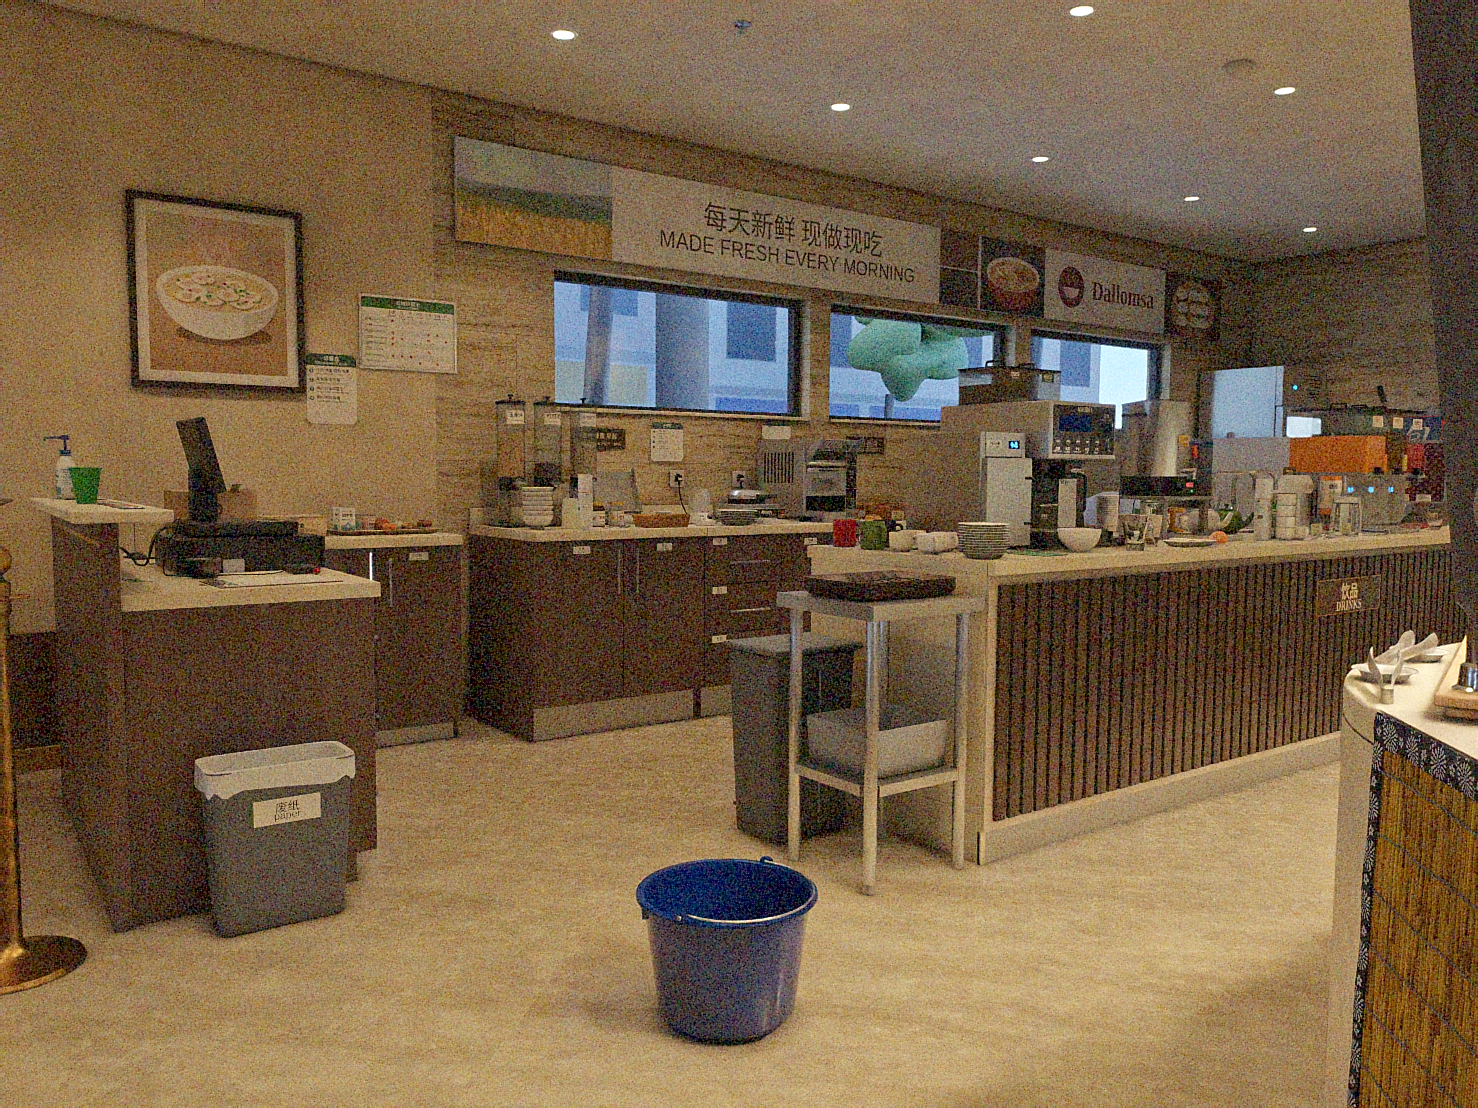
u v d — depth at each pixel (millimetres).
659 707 5112
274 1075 2116
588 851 3376
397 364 4946
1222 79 4795
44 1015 2343
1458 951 1216
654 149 5643
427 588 4648
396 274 4920
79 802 3394
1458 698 1396
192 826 2863
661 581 5004
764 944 2194
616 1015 2359
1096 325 7796
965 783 3229
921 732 3171
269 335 4616
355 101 4770
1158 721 3723
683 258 5749
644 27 4275
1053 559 3340
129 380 4338
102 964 2585
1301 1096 2067
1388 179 6390
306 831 2816
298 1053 2197
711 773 4261
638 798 3928
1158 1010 2396
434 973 2550
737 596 5258
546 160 5269
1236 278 8796
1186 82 4835
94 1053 2192
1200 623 3833
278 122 4596
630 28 4285
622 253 5539
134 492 4373
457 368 5111
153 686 2790
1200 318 8489
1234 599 3949
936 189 6680
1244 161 6043
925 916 2897
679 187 5708
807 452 5711
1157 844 3474
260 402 4624
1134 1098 2057
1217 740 3942
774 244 6085
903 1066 2163
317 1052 2201
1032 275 7336
